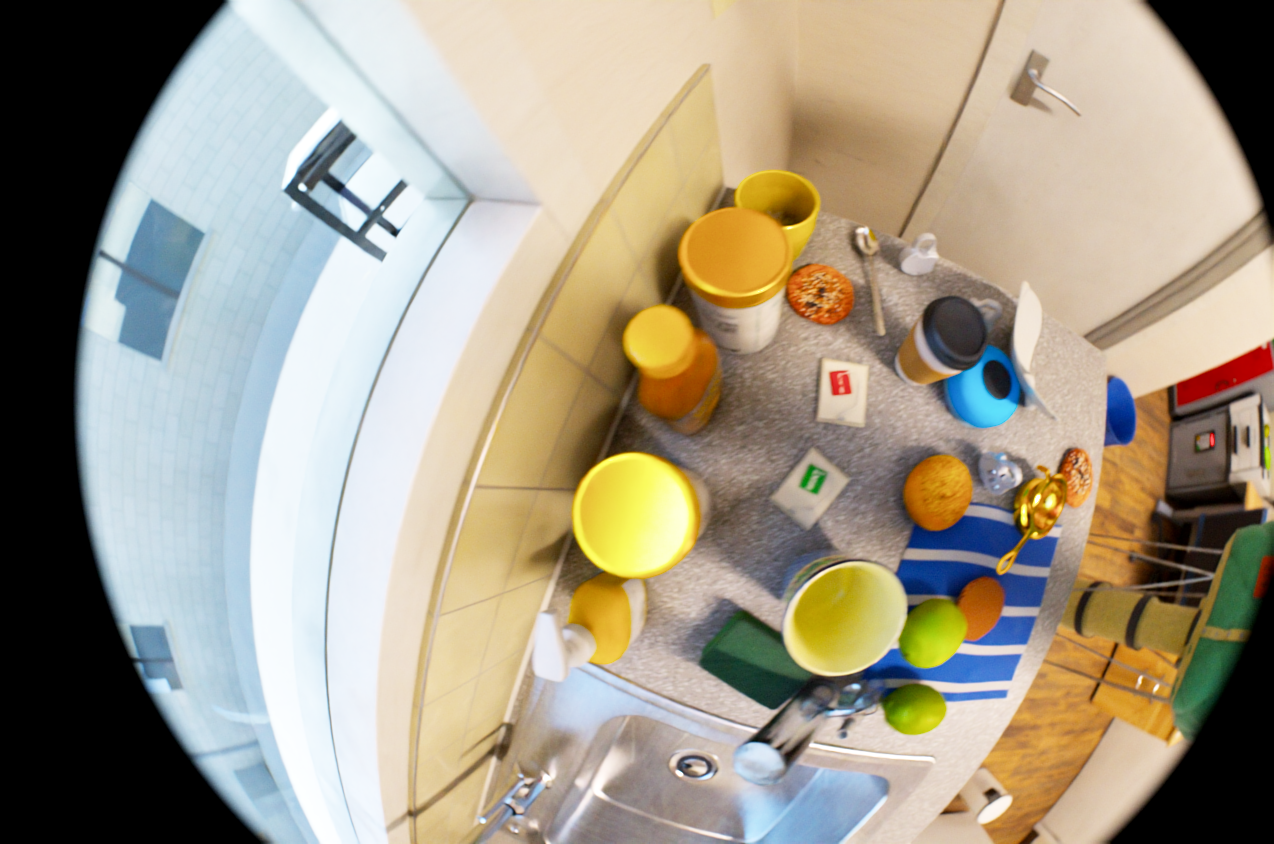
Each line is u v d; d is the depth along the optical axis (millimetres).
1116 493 922
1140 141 211
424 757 172
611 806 403
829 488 338
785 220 396
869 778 288
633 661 331
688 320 401
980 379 292
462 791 236
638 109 219
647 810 404
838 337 374
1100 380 303
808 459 347
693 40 227
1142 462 900
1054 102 329
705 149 336
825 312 368
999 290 355
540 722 321
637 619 304
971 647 275
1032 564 281
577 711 321
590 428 337
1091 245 560
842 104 624
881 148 693
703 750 431
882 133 649
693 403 275
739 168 491
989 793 558
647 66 199
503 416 212
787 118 664
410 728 166
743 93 381
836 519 336
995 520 303
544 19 109
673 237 355
